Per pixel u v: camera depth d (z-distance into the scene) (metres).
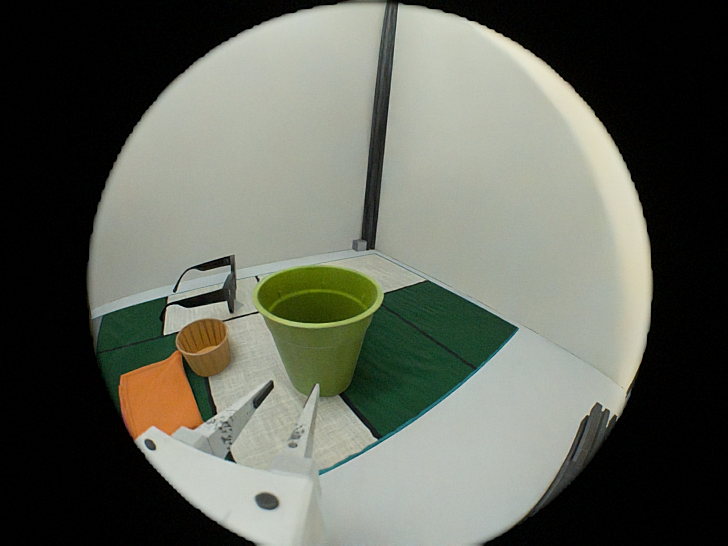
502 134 0.339
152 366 0.209
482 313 0.426
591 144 0.203
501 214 0.392
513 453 0.172
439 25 0.296
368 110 0.532
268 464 0.157
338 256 0.629
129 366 0.192
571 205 0.279
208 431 0.072
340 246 0.665
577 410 0.202
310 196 0.552
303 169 0.511
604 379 0.239
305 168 0.513
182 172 0.343
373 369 0.286
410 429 0.211
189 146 0.327
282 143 0.453
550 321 0.349
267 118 0.404
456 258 0.496
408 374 0.282
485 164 0.388
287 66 0.358
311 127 0.473
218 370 0.238
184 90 0.240
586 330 0.289
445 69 0.367
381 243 0.678
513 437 0.191
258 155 0.433
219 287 0.424
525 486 0.130
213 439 0.071
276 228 0.532
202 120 0.317
